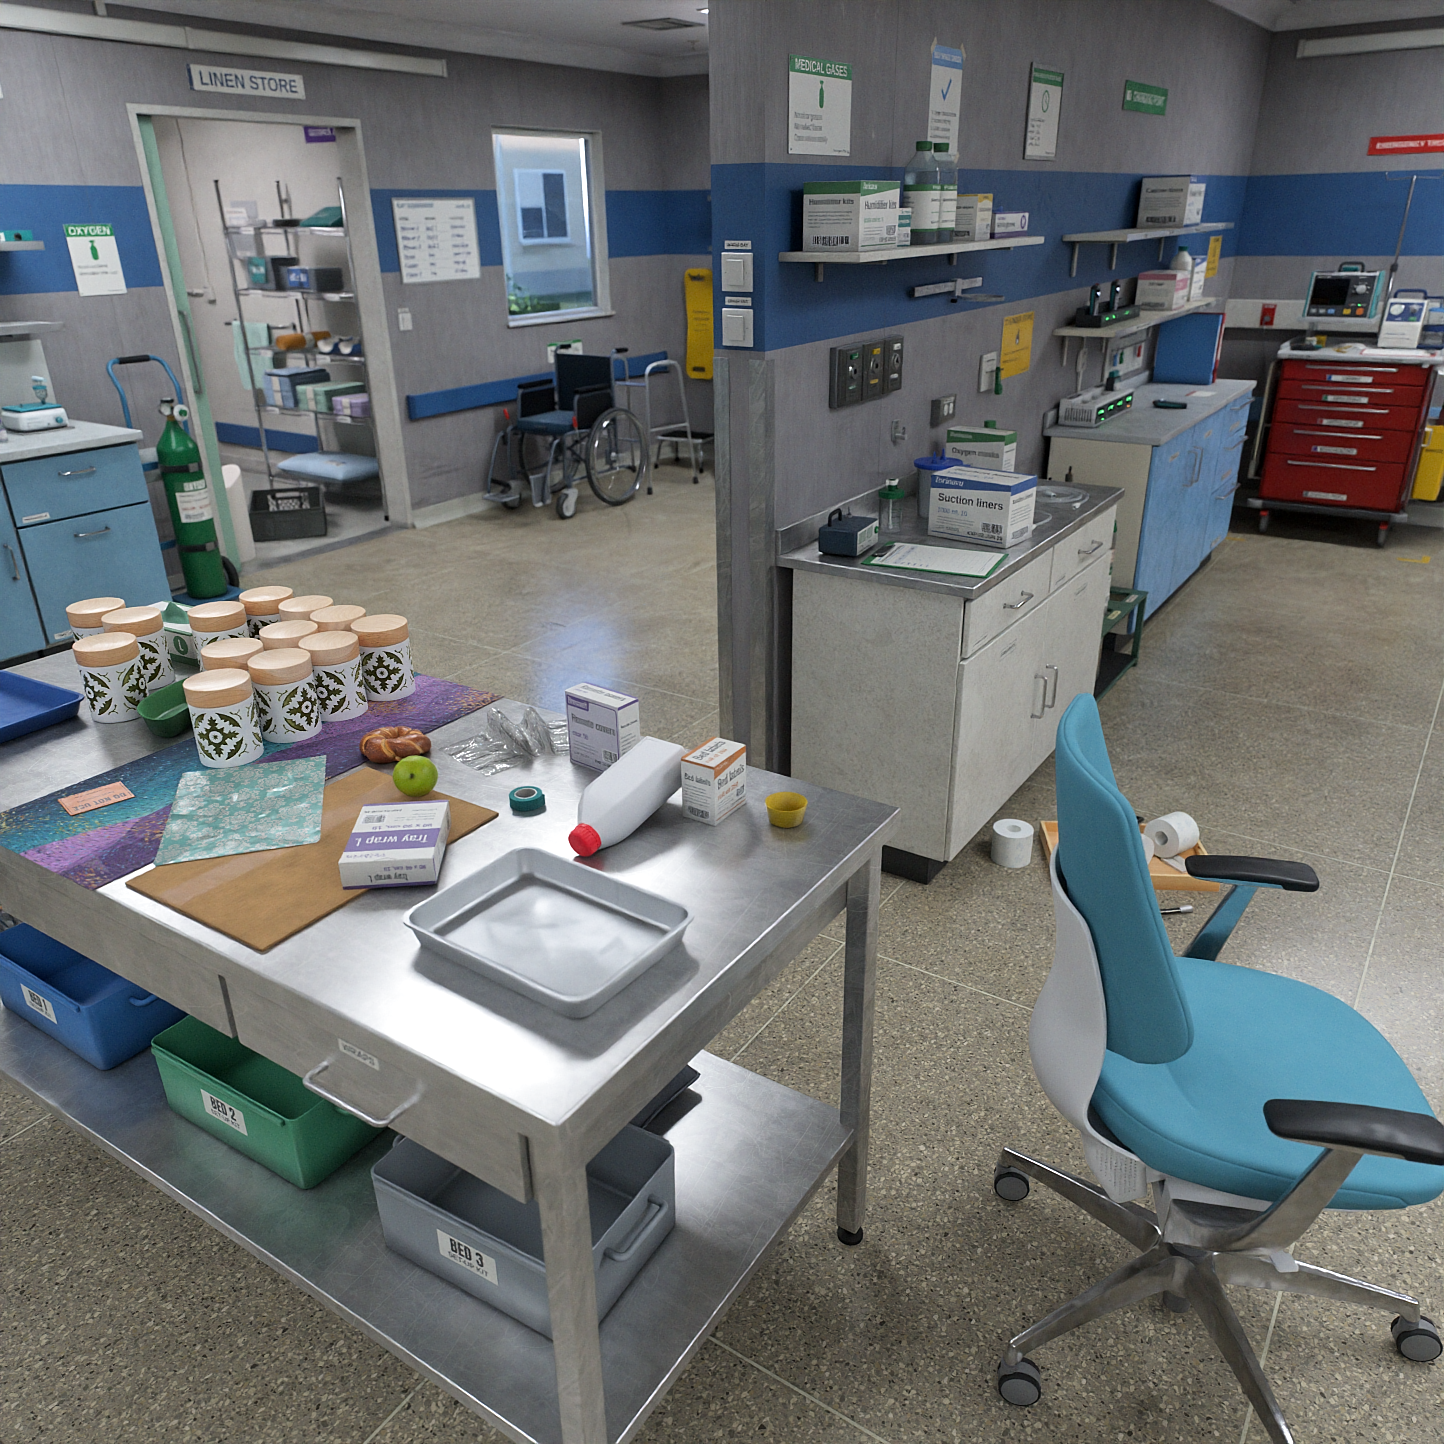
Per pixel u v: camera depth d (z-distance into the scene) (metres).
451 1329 1.660
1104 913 1.524
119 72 5.008
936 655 2.920
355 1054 1.391
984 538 3.123
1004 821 3.338
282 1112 2.055
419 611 5.453
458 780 1.885
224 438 8.391
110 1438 1.811
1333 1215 2.167
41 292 4.931
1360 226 6.320
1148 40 4.643
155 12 5.080
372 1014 1.341
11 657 4.573
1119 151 4.649
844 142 2.912
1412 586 5.596
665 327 8.464
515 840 1.704
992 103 3.582
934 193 3.050
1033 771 3.604
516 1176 1.286
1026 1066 2.539
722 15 2.590
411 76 6.215
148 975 1.646
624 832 1.683
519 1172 1.280
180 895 1.572
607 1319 1.670
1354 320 6.033
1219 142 5.865
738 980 1.445
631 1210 1.674
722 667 3.238
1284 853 3.349
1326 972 2.837
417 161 6.359
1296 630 5.058
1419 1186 1.548
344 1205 1.867
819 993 2.779
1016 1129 2.368
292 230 7.290
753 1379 1.877
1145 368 5.661
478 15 5.982
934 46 3.195
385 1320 1.676
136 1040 2.197
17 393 4.930
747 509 3.009
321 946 1.466
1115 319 4.607
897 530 3.287
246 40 5.394
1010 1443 1.779
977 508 3.107
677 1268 1.747
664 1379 1.586
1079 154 4.291
